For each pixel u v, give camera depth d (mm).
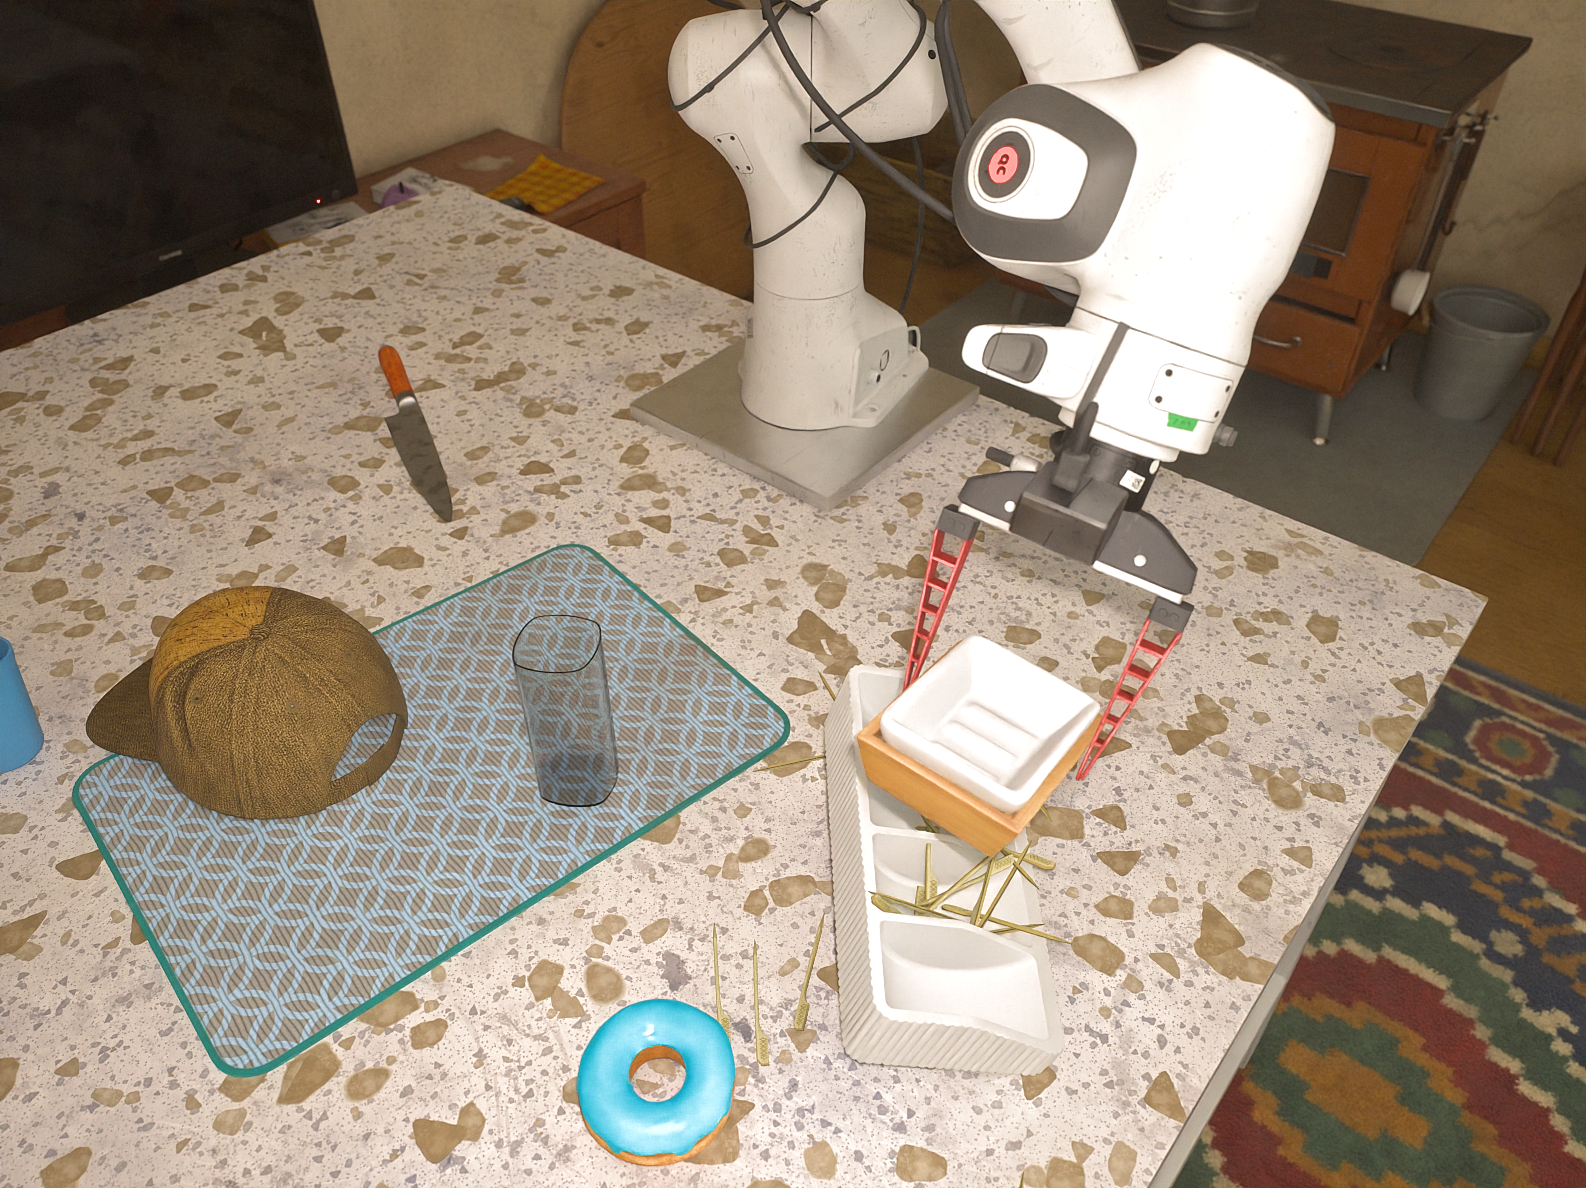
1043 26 717
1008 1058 730
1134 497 612
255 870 858
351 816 896
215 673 851
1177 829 898
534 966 806
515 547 1143
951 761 611
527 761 938
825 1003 787
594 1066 716
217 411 1316
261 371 1381
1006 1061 733
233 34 1885
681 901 846
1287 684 1015
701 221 3040
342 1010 777
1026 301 3235
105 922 828
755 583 1107
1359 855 1864
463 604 1076
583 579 1104
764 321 1226
